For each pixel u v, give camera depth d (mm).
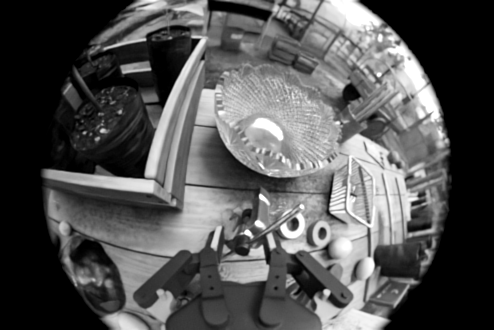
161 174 119
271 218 296
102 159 86
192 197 269
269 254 110
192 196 270
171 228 238
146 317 149
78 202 179
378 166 515
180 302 146
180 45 159
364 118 358
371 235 344
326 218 332
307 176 358
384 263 279
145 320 144
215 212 272
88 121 74
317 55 3120
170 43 143
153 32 141
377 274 319
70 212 161
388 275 284
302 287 83
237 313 52
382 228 393
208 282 66
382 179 494
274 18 4438
